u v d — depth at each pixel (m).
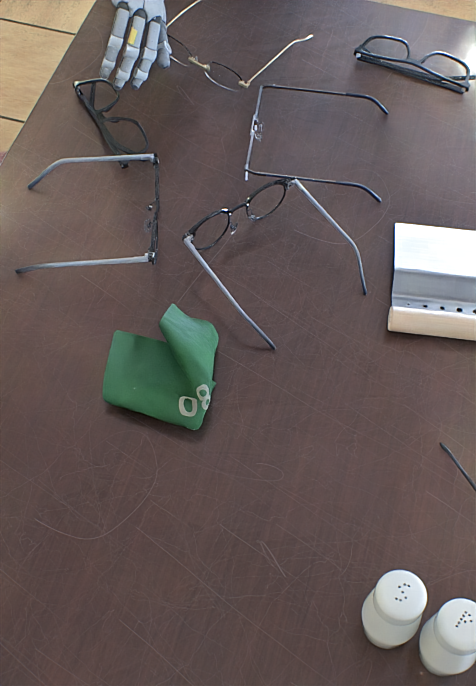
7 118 2.142
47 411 0.893
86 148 1.073
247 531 0.832
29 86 2.194
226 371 0.919
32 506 0.842
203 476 0.860
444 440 0.882
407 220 1.023
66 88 1.124
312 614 0.794
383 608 0.713
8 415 0.891
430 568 0.817
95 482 0.855
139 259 0.939
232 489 0.853
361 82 1.135
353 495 0.852
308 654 0.777
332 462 0.869
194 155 1.069
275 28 1.185
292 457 0.871
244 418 0.892
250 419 0.891
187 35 1.176
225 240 1.005
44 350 0.929
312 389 0.910
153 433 0.882
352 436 0.883
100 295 0.965
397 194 1.042
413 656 0.777
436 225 1.019
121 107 1.108
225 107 1.110
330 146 1.079
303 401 0.902
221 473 0.862
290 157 1.069
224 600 0.800
